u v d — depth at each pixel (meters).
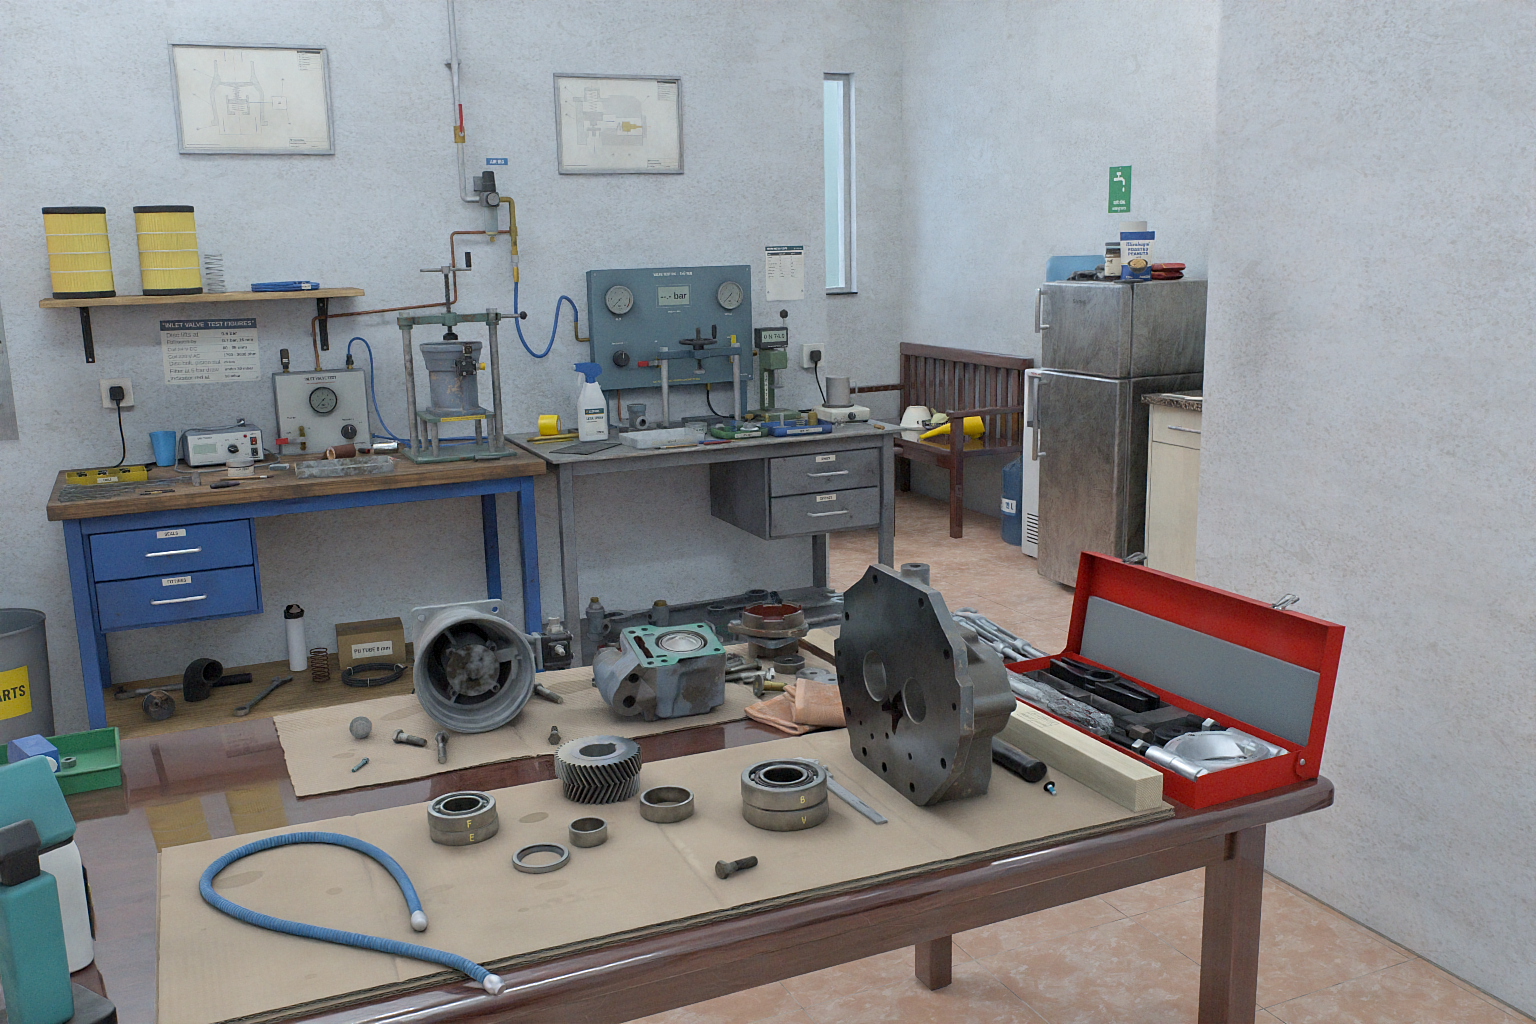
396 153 4.193
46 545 3.983
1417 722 2.727
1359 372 2.767
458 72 4.182
